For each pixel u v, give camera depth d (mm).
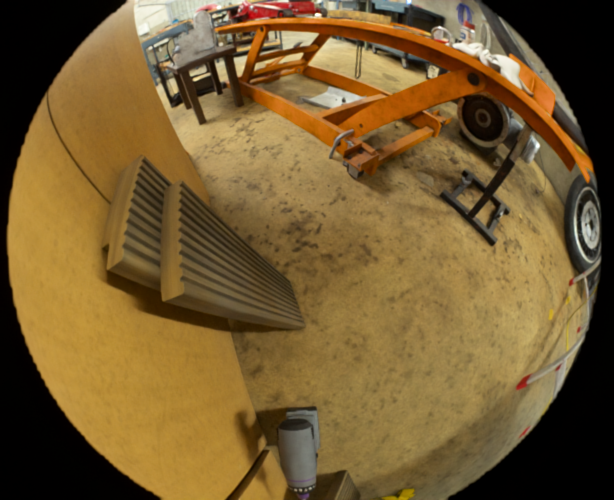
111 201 213
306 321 564
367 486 285
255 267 375
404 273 615
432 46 296
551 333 397
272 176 844
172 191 221
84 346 104
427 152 902
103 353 126
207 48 778
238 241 342
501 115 653
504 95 266
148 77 343
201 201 261
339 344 528
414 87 454
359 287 604
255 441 333
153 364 198
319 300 592
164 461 99
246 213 757
